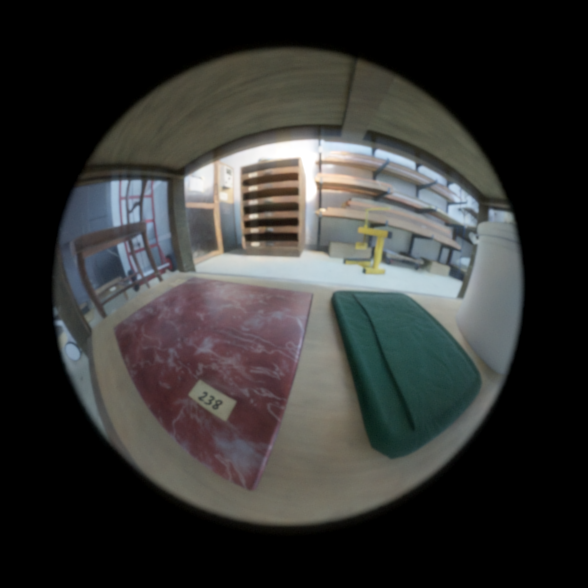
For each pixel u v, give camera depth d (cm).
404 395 6.7
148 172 16.2
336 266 103.6
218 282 31.8
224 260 125.5
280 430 7.4
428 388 6.1
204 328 16.6
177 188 31.6
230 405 7.9
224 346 14.2
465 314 11.3
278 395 9.3
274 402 8.7
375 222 112.7
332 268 98.4
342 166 111.3
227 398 8.5
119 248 64.3
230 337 15.6
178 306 21.1
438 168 11.3
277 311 21.1
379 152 85.7
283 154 117.6
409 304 20.7
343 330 18.1
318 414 8.7
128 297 49.3
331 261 117.6
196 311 20.2
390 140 13.9
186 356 11.7
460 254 94.9
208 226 123.9
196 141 16.3
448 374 5.8
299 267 99.3
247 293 26.5
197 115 7.8
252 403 8.4
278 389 9.9
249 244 127.8
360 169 106.8
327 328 20.0
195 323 17.3
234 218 168.8
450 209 76.7
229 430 5.8
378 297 24.1
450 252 98.9
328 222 150.3
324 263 110.7
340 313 19.8
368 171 104.9
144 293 29.0
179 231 39.6
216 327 17.1
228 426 6.1
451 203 65.7
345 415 8.1
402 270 103.8
